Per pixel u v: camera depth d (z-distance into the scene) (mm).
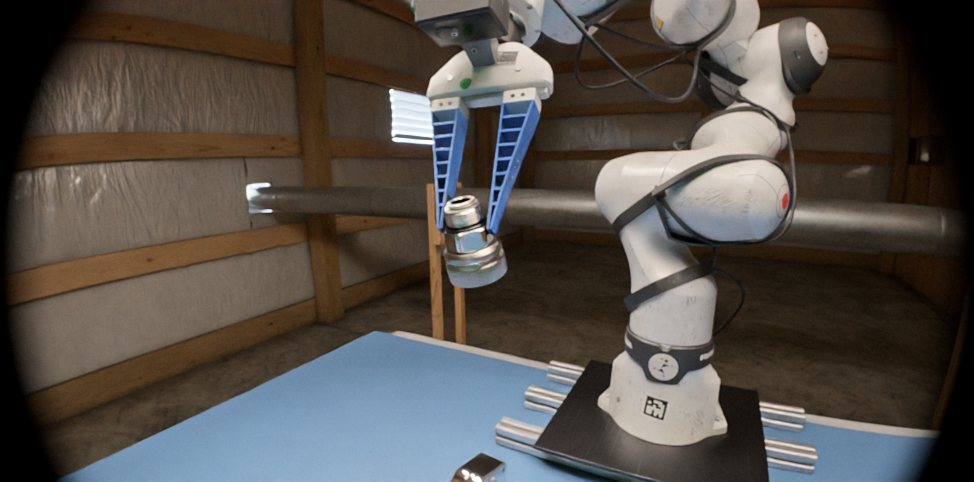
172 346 2205
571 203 1610
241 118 2472
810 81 576
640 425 566
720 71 652
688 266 538
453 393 761
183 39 2063
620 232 577
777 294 3618
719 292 3720
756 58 603
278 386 782
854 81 4176
